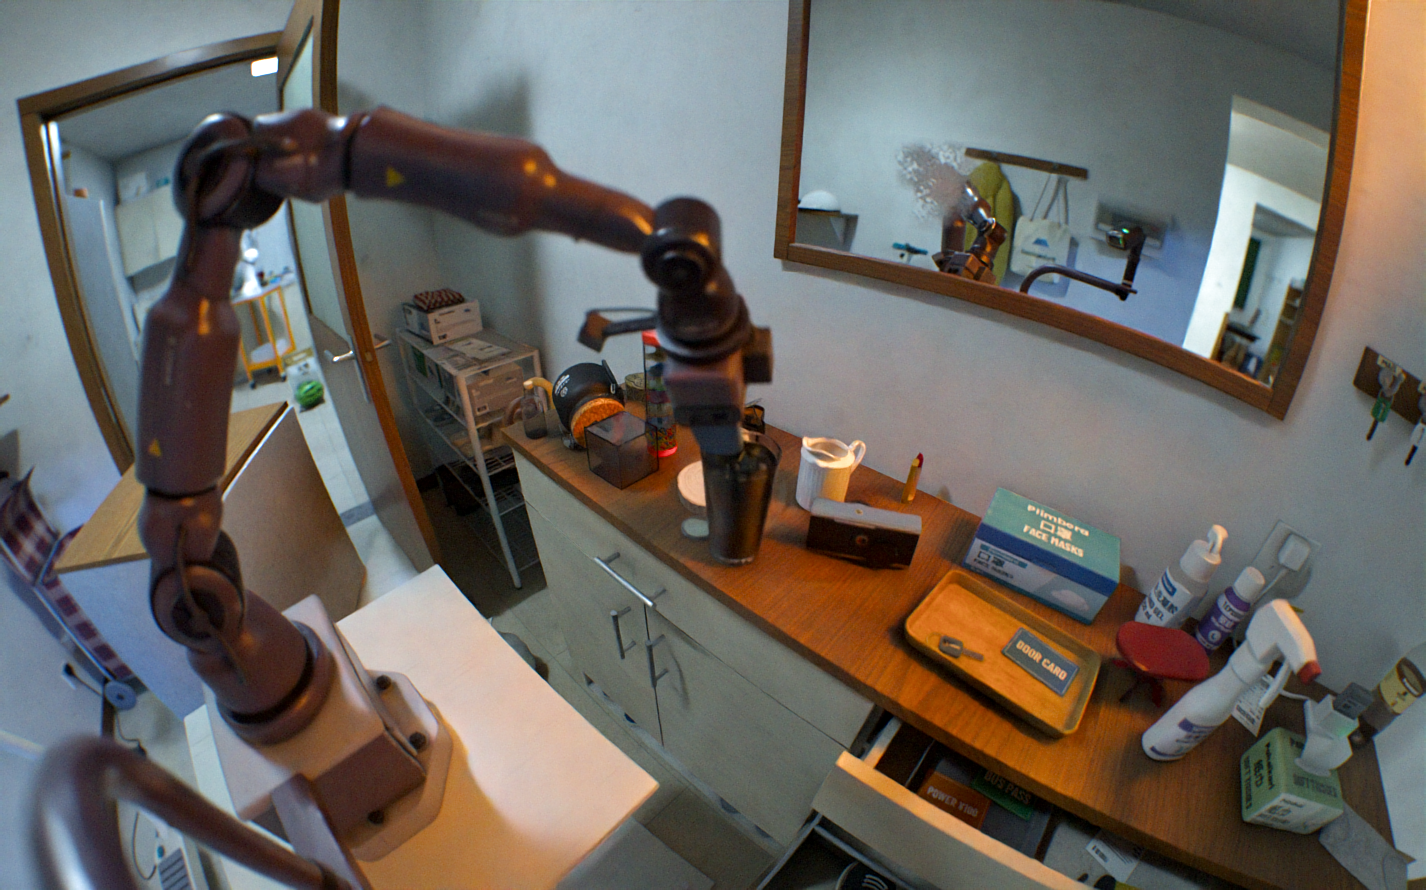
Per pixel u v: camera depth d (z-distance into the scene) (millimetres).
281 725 261
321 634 366
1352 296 223
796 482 726
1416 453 188
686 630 664
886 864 594
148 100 1125
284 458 1163
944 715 399
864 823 399
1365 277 201
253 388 3160
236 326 210
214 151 135
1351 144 151
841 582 552
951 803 425
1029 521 535
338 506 1968
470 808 391
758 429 767
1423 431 176
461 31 1067
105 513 653
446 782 411
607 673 1034
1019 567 520
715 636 614
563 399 747
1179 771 298
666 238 256
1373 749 189
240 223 186
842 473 627
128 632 626
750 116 657
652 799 1065
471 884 322
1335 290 239
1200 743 316
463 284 1651
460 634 587
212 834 103
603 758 464
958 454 667
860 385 737
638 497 679
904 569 571
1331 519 301
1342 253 217
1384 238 165
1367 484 253
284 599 1018
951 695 417
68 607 593
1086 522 563
